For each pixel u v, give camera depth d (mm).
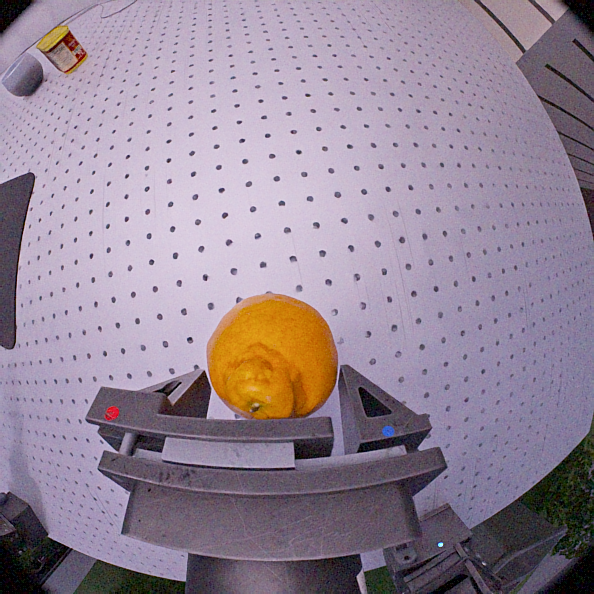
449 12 247
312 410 107
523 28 234
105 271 206
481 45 244
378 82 225
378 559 207
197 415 103
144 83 213
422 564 143
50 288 201
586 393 231
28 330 197
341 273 216
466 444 216
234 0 224
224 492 50
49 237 203
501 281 224
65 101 207
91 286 204
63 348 200
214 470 55
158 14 218
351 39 227
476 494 215
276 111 218
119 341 204
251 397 85
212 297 210
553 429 224
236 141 215
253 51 220
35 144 205
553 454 224
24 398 194
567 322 229
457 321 219
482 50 244
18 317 196
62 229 204
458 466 215
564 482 877
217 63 218
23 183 198
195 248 211
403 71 228
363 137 221
